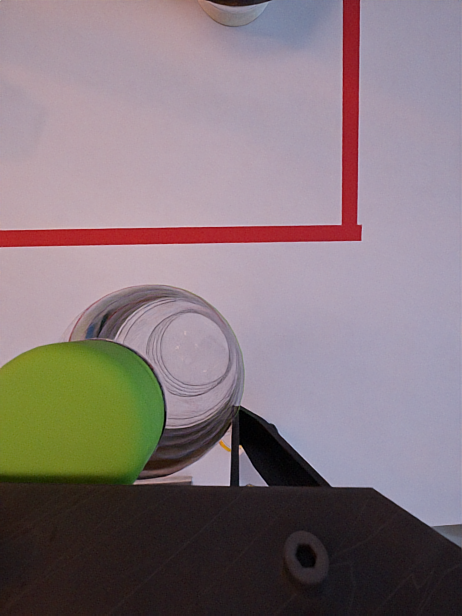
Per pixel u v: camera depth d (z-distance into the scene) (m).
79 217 0.413
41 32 0.380
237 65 0.395
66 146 0.400
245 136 0.408
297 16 0.389
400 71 0.404
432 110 0.413
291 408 0.466
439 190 0.428
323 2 0.388
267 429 0.086
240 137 0.407
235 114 0.403
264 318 0.444
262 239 0.428
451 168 0.425
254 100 0.402
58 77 0.388
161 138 0.404
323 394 0.465
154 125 0.401
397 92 0.407
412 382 0.468
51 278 0.423
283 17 0.389
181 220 0.420
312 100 0.405
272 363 0.454
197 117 0.402
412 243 0.438
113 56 0.387
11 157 0.399
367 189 0.424
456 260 0.444
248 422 0.096
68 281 0.425
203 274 0.431
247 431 0.098
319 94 0.404
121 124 0.399
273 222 0.425
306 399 0.465
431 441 0.484
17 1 0.374
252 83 0.399
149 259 0.425
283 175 0.417
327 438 0.476
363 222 0.430
